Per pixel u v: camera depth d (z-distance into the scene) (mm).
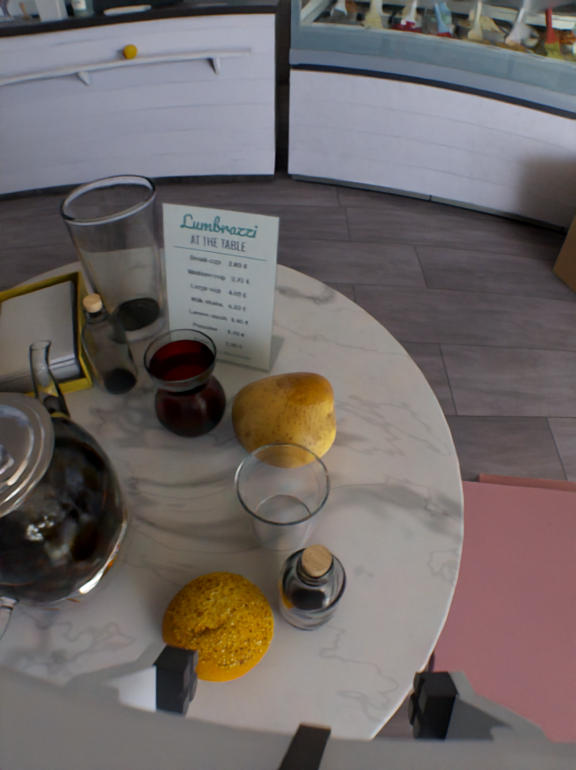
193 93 1877
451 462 384
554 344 1554
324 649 288
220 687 270
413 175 2047
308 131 2010
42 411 269
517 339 1564
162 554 330
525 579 577
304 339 476
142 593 310
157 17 1571
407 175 2055
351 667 279
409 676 274
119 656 279
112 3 1692
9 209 2226
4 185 2185
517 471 1219
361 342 475
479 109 1711
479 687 487
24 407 269
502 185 1946
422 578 320
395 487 369
